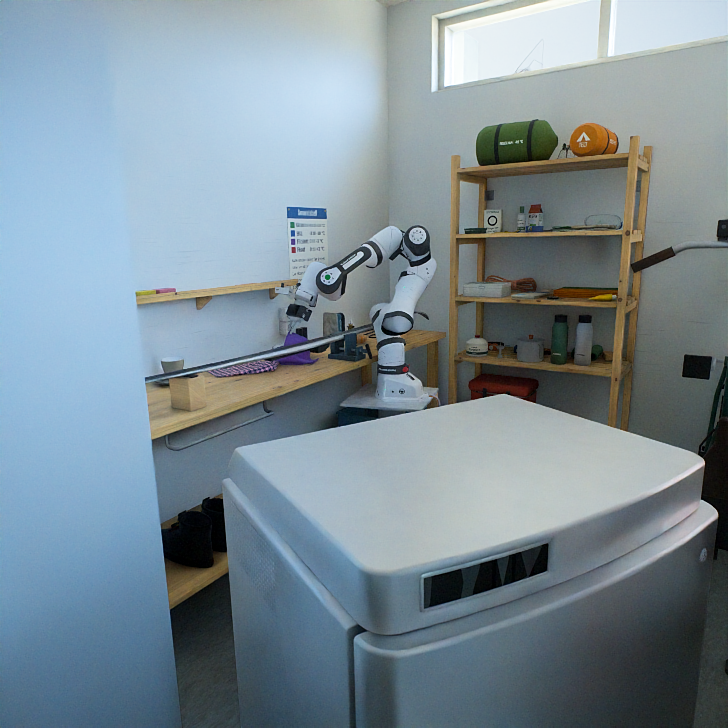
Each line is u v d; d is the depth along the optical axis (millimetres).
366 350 2332
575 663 825
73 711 1038
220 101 2253
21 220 876
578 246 2817
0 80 833
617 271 2742
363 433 1205
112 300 1015
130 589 1111
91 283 979
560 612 788
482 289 2768
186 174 2157
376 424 1261
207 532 1873
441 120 3079
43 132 889
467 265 3158
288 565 910
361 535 793
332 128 2848
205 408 1732
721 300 2531
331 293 2287
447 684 729
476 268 3132
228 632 2060
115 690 1108
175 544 1917
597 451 1079
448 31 3081
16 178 864
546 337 2993
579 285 2850
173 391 1727
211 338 2342
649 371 2749
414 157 3208
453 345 2868
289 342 2324
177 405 1730
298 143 2653
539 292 2788
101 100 961
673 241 2589
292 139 2617
